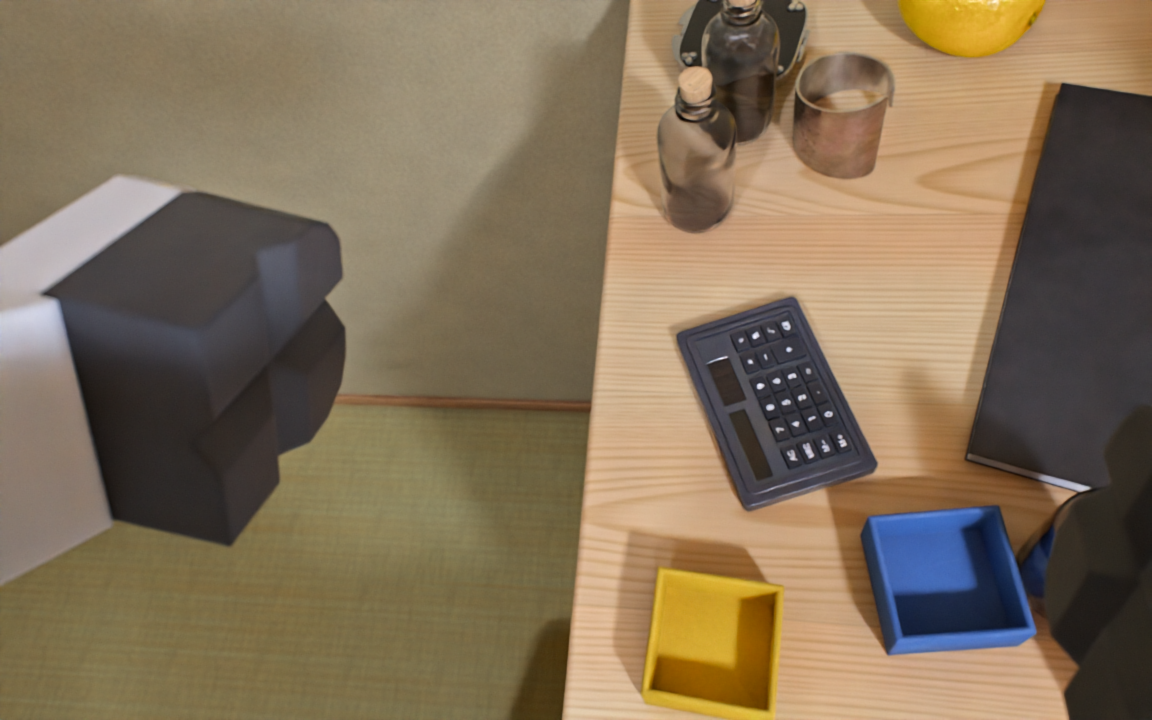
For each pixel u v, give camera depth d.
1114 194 0.500
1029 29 0.568
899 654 0.420
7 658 1.229
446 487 1.256
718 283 0.518
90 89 0.798
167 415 0.058
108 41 0.746
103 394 0.059
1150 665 0.055
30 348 0.055
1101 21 0.564
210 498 0.062
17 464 0.058
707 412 0.475
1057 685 0.408
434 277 1.012
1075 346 0.465
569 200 0.867
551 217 0.893
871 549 0.424
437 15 0.687
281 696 1.161
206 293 0.057
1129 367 0.457
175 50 0.747
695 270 0.523
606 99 0.746
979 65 0.561
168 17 0.717
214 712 1.163
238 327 0.058
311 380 0.070
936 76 0.562
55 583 1.266
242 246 0.061
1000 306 0.490
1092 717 0.058
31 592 1.265
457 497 1.248
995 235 0.509
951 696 0.411
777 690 0.420
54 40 0.751
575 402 1.263
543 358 1.160
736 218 0.535
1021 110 0.543
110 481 0.063
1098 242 0.488
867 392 0.478
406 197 0.887
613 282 0.527
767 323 0.492
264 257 0.062
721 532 0.455
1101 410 0.449
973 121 0.544
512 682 1.133
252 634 1.201
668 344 0.504
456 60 0.725
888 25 0.584
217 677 1.182
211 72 0.764
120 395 0.058
